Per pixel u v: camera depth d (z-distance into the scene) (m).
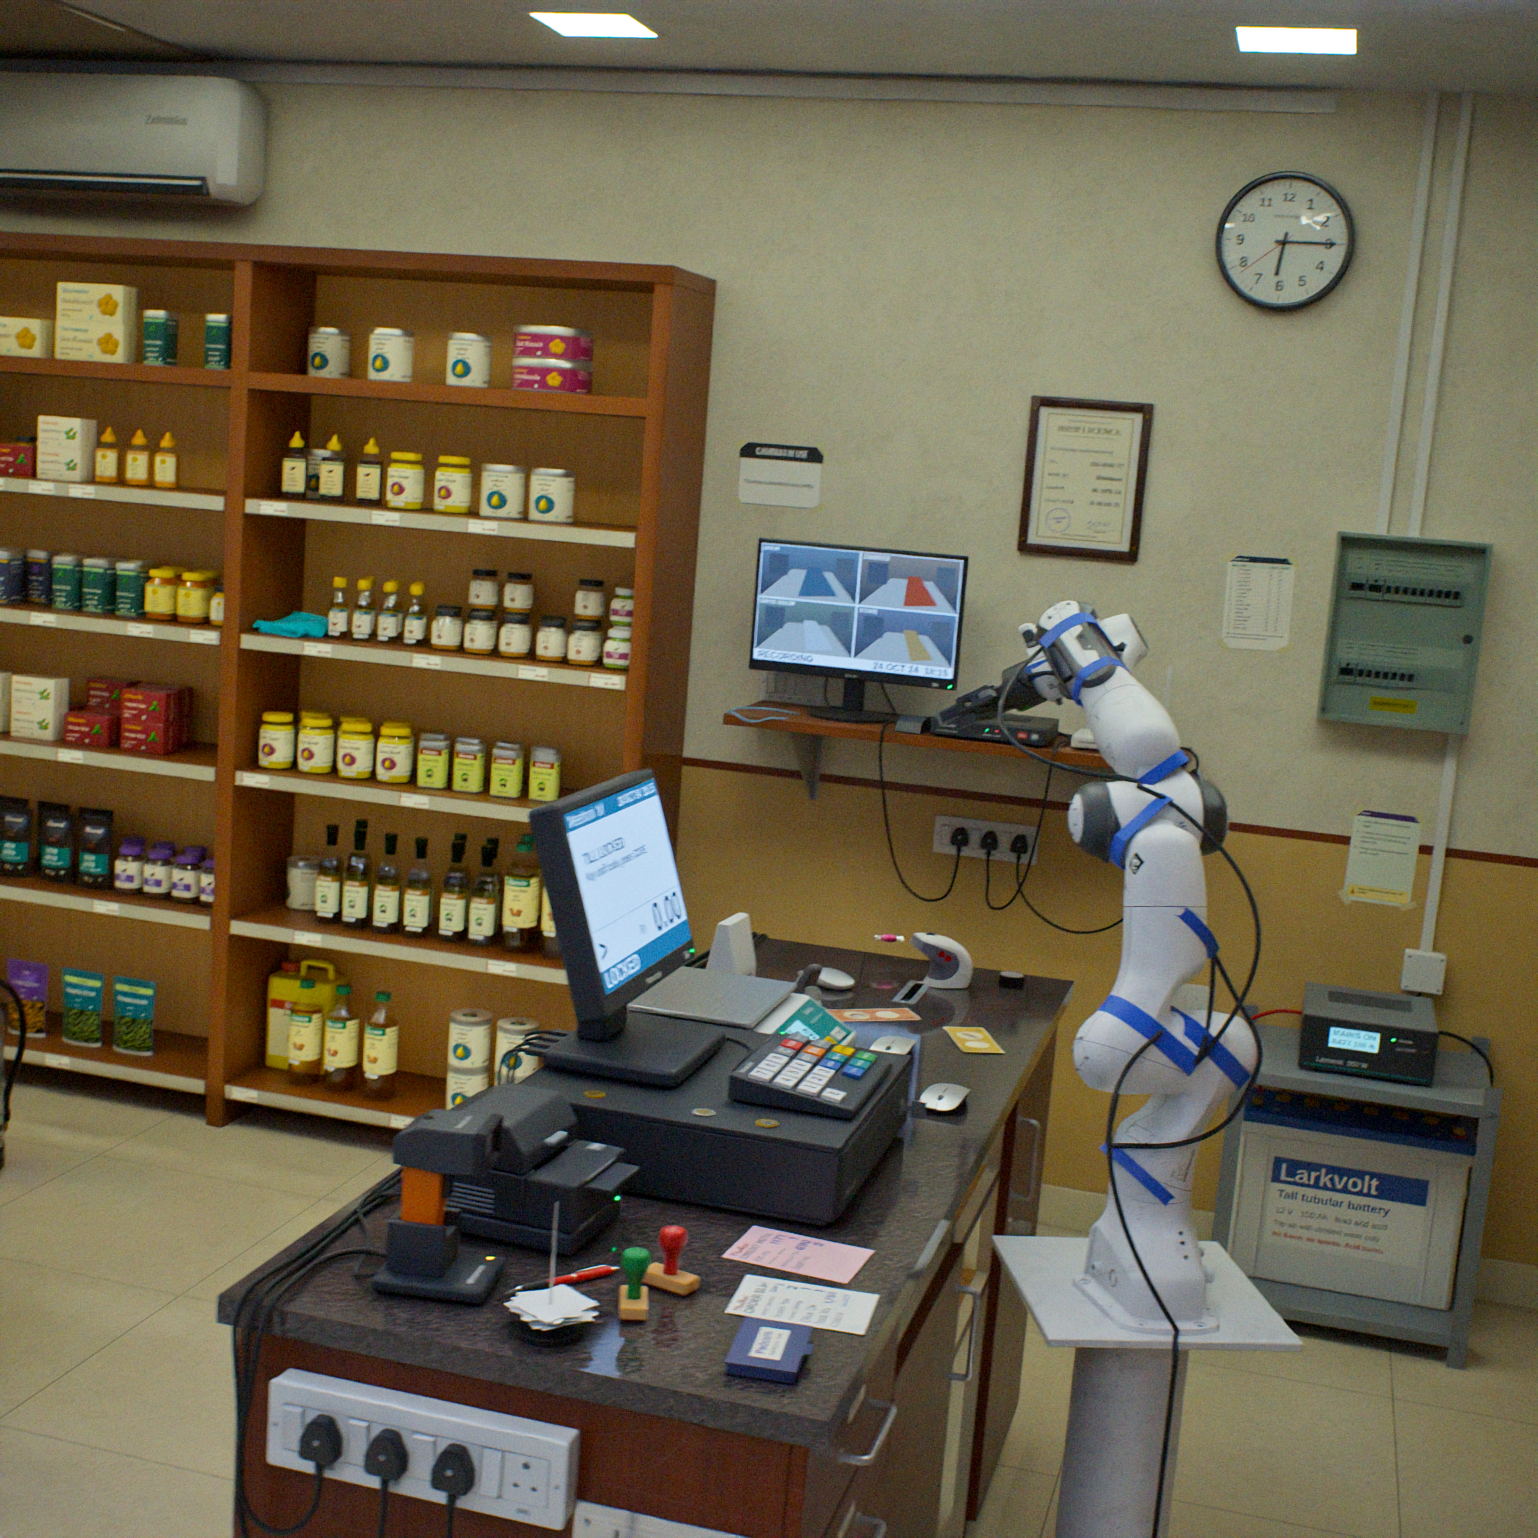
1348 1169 4.365
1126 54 4.190
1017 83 4.546
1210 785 2.765
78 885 5.227
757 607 4.696
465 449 5.011
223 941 5.018
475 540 5.036
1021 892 4.743
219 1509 3.311
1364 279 4.400
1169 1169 2.645
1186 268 4.499
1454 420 4.388
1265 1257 4.440
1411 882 4.539
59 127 4.993
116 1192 4.620
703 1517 1.943
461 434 5.009
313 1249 2.183
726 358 4.813
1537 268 4.302
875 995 3.416
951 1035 3.202
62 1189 4.612
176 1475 3.407
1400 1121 4.408
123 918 5.460
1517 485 4.370
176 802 5.368
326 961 5.211
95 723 5.113
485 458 5.000
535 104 4.859
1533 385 4.335
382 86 4.959
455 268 4.615
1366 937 4.583
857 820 4.874
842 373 4.742
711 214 4.777
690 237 4.798
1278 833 4.606
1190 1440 3.820
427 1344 1.989
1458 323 4.359
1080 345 4.584
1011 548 4.687
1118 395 4.576
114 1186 4.655
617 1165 2.290
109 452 5.032
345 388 4.735
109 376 4.901
